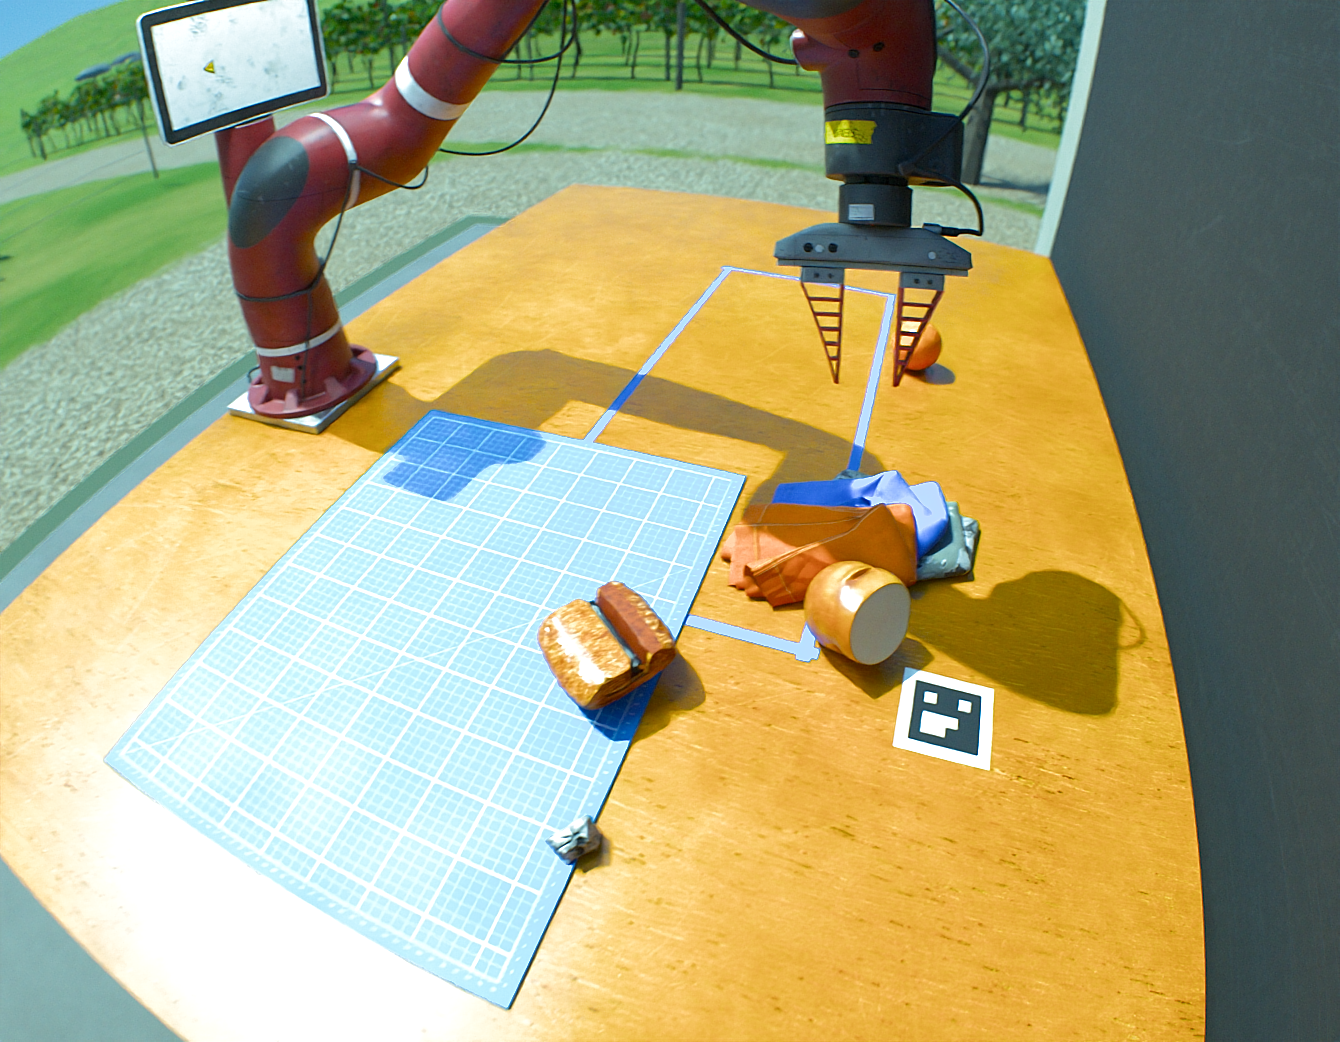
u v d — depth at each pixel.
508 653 0.617
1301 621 0.462
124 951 0.387
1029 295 1.281
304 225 0.748
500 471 0.815
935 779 0.522
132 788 0.492
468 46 0.674
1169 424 0.826
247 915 0.426
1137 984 0.379
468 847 0.479
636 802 0.514
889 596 0.567
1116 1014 0.366
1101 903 0.430
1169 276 0.871
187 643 0.616
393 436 0.880
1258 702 0.502
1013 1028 0.372
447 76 0.708
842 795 0.515
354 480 0.811
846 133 0.441
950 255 0.476
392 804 0.502
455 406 0.932
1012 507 0.775
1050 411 0.941
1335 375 0.451
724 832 0.495
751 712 0.575
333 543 0.722
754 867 0.474
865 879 0.463
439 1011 0.391
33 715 0.533
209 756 0.520
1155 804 0.486
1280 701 0.467
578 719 0.566
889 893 0.454
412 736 0.549
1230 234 0.674
